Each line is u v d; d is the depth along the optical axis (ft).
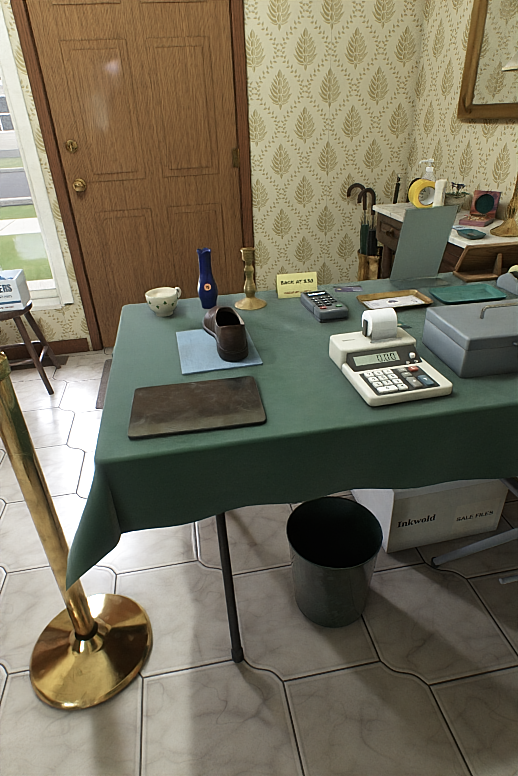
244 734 3.539
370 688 3.781
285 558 4.919
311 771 3.323
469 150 7.071
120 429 2.804
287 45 7.658
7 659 4.117
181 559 4.966
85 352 9.538
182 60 7.493
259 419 2.783
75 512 5.634
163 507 2.753
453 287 4.575
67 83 7.398
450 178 7.631
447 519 4.857
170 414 2.872
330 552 4.708
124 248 8.729
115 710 3.723
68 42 7.146
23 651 4.174
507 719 3.549
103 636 4.060
